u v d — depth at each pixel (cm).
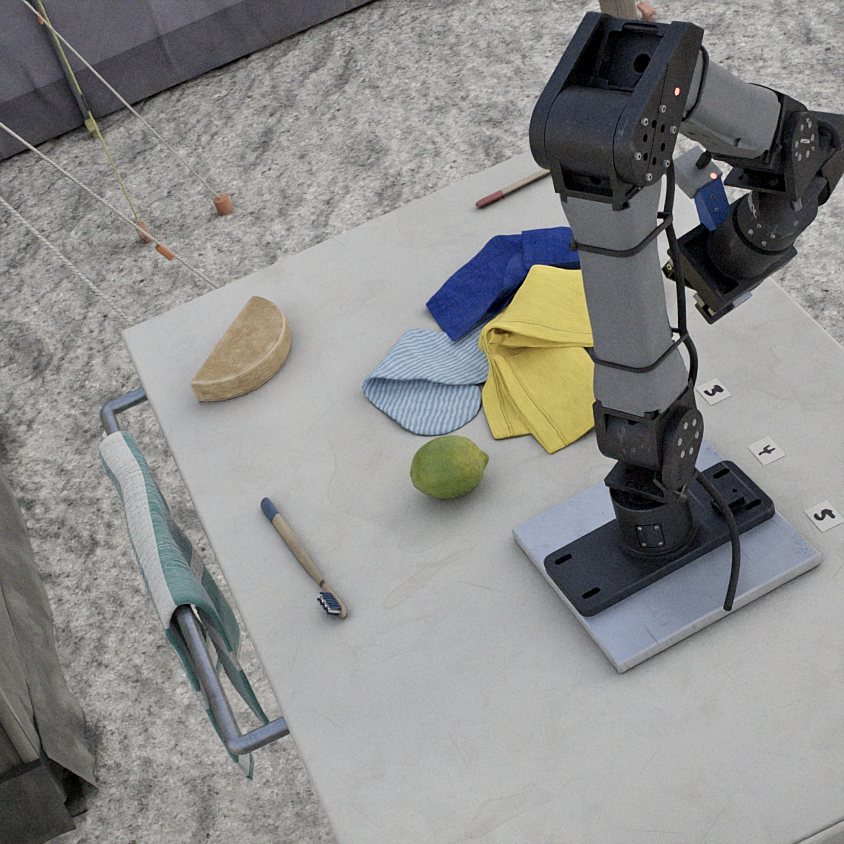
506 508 157.6
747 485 148.5
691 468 141.1
